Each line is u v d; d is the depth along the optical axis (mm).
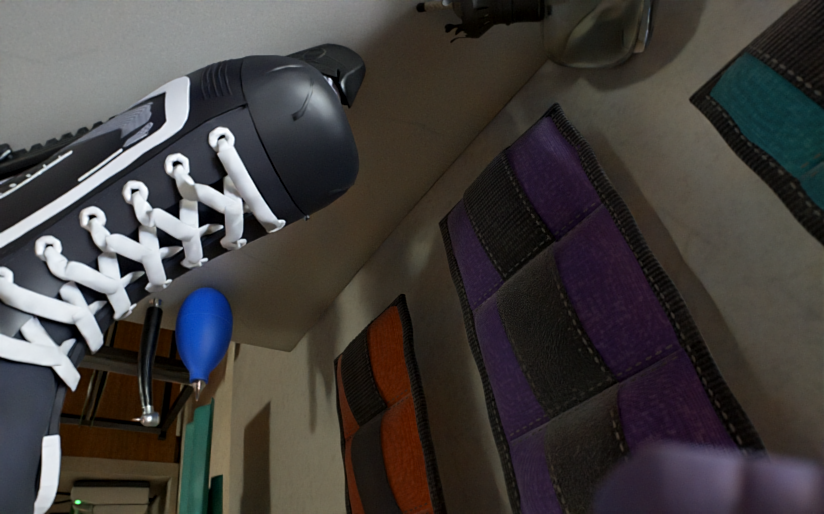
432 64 304
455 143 364
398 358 297
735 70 168
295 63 204
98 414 1080
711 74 211
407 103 326
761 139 157
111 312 212
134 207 190
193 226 208
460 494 285
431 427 325
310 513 442
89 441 1034
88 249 189
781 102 150
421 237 395
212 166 198
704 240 199
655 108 235
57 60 249
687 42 225
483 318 236
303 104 201
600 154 260
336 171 230
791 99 147
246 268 438
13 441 155
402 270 407
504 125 339
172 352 1237
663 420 151
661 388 158
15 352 166
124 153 189
